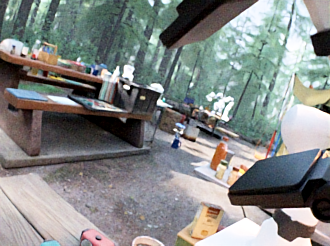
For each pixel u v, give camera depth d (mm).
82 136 3596
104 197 2412
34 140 2361
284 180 94
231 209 3288
